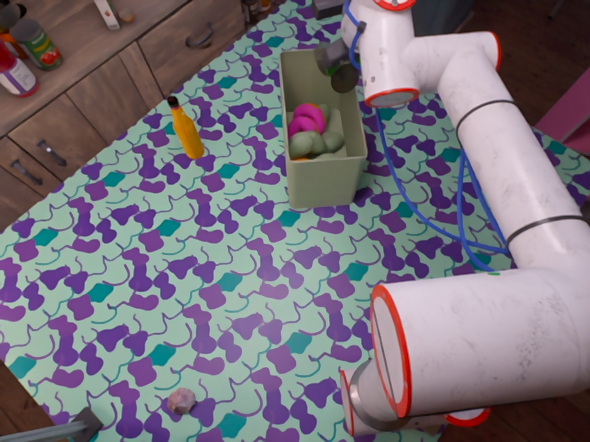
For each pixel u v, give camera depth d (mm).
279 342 909
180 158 1104
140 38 1191
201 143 1072
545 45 2338
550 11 2451
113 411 851
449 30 1754
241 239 1009
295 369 887
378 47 524
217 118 1158
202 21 1335
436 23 1655
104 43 1123
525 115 2135
